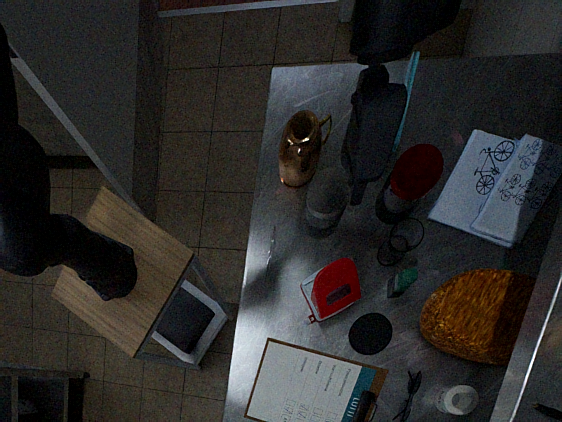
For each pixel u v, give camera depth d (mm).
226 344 1588
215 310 1424
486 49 1006
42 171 484
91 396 1818
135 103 1241
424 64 539
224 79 1379
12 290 1809
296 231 630
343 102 574
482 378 603
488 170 540
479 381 605
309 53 1294
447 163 556
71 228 588
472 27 1137
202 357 1515
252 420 720
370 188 589
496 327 484
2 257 482
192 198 1498
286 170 568
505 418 334
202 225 1510
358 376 648
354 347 636
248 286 669
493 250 564
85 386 1815
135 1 1151
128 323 843
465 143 546
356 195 410
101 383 1788
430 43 1203
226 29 1344
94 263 666
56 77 847
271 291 661
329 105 580
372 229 600
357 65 560
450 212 559
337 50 1271
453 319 494
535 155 515
